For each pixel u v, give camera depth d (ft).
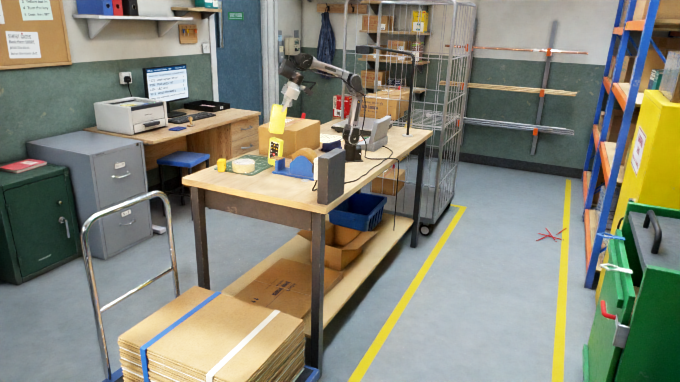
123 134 11.104
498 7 16.533
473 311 8.950
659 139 6.689
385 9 18.198
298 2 19.319
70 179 10.026
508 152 17.812
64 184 9.821
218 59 20.155
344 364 7.461
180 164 11.989
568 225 12.974
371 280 9.900
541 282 10.044
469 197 14.826
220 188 6.710
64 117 11.040
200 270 7.471
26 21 9.876
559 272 10.473
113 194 10.247
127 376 5.978
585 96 16.199
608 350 5.584
